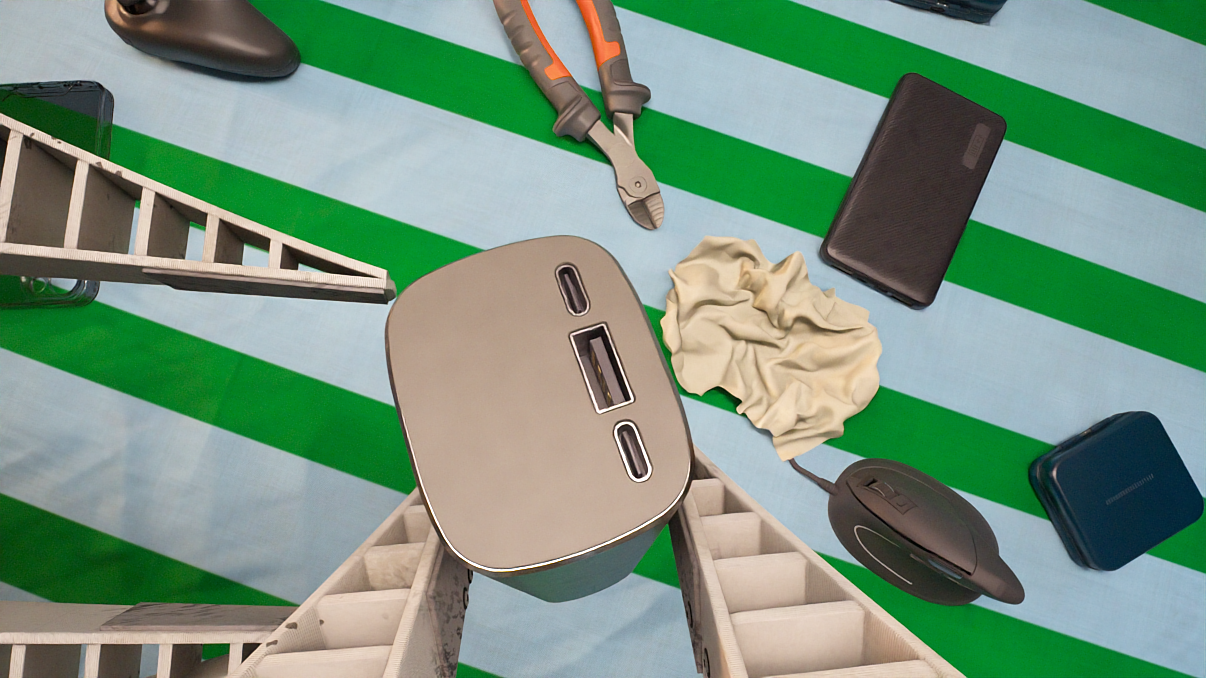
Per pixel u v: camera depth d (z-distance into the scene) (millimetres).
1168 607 436
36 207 154
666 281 455
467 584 144
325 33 471
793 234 463
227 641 147
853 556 431
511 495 106
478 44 475
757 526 128
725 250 447
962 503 434
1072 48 494
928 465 443
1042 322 461
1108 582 437
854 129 477
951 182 460
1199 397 458
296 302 442
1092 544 415
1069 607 433
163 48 435
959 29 493
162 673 143
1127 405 455
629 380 112
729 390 429
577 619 420
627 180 452
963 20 494
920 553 379
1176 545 442
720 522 127
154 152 454
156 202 154
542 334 114
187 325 437
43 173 156
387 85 467
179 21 427
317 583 417
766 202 466
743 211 464
